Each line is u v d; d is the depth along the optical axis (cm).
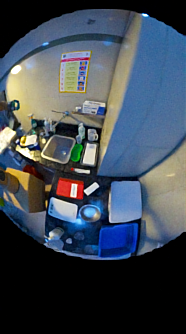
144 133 23.0
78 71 45.2
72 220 21.8
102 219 27.6
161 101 14.9
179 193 14.2
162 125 20.1
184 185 14.0
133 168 44.3
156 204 24.2
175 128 20.3
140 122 20.2
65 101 64.9
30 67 27.8
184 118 16.6
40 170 102.6
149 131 22.3
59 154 78.1
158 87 12.5
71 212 27.0
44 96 58.1
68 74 46.1
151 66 9.3
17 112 65.8
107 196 43.7
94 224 23.2
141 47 6.3
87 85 55.0
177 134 22.3
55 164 53.0
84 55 34.8
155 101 15.2
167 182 26.2
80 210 28.6
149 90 13.6
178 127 19.8
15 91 40.1
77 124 84.8
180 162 22.5
